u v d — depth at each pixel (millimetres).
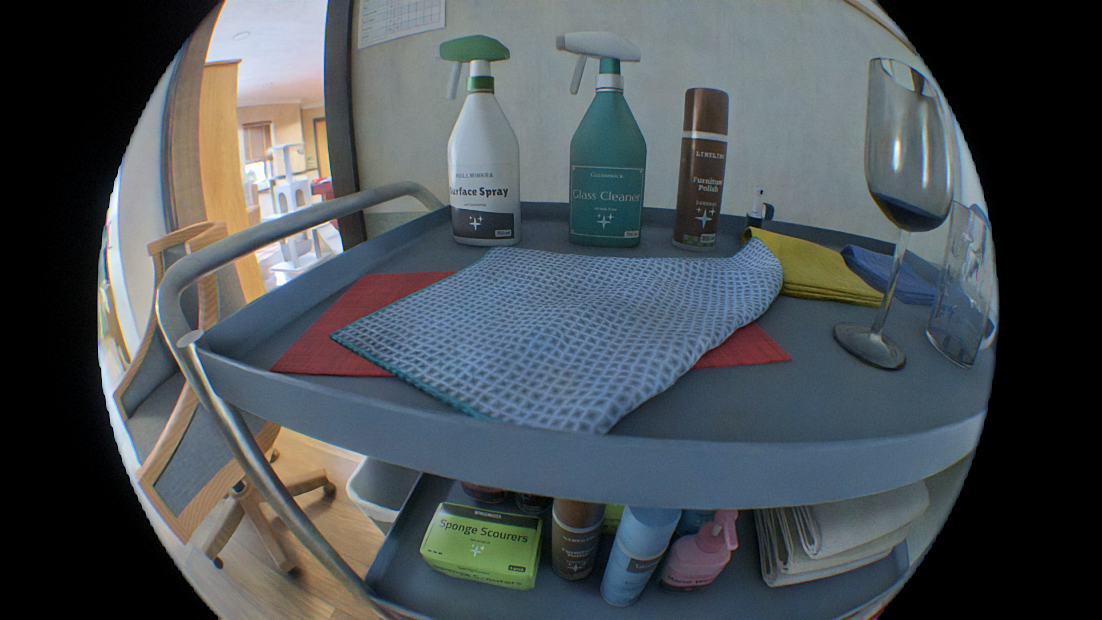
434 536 388
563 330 220
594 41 330
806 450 102
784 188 552
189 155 853
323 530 872
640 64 512
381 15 520
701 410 167
